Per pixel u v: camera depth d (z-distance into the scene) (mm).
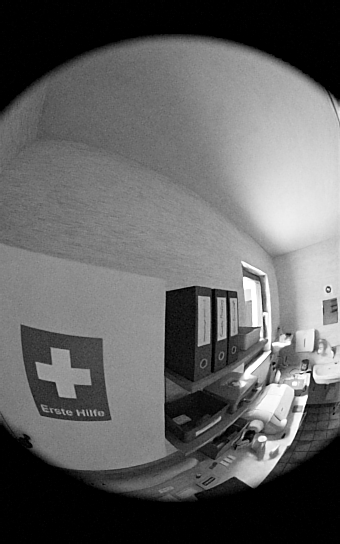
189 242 676
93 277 200
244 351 418
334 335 743
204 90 201
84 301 181
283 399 457
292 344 1268
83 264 194
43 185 285
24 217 237
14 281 107
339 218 649
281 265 1731
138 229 515
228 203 927
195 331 278
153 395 193
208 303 322
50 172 301
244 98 193
